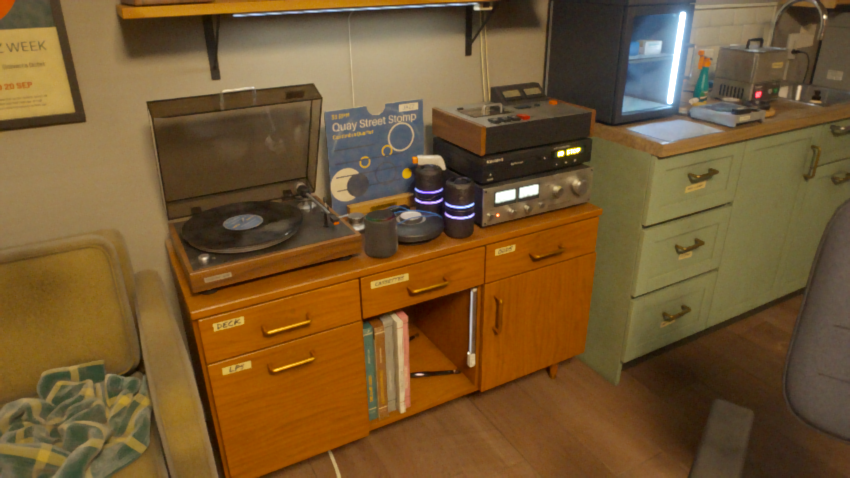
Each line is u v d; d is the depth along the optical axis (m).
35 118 1.397
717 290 2.125
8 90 1.360
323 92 1.736
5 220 1.460
